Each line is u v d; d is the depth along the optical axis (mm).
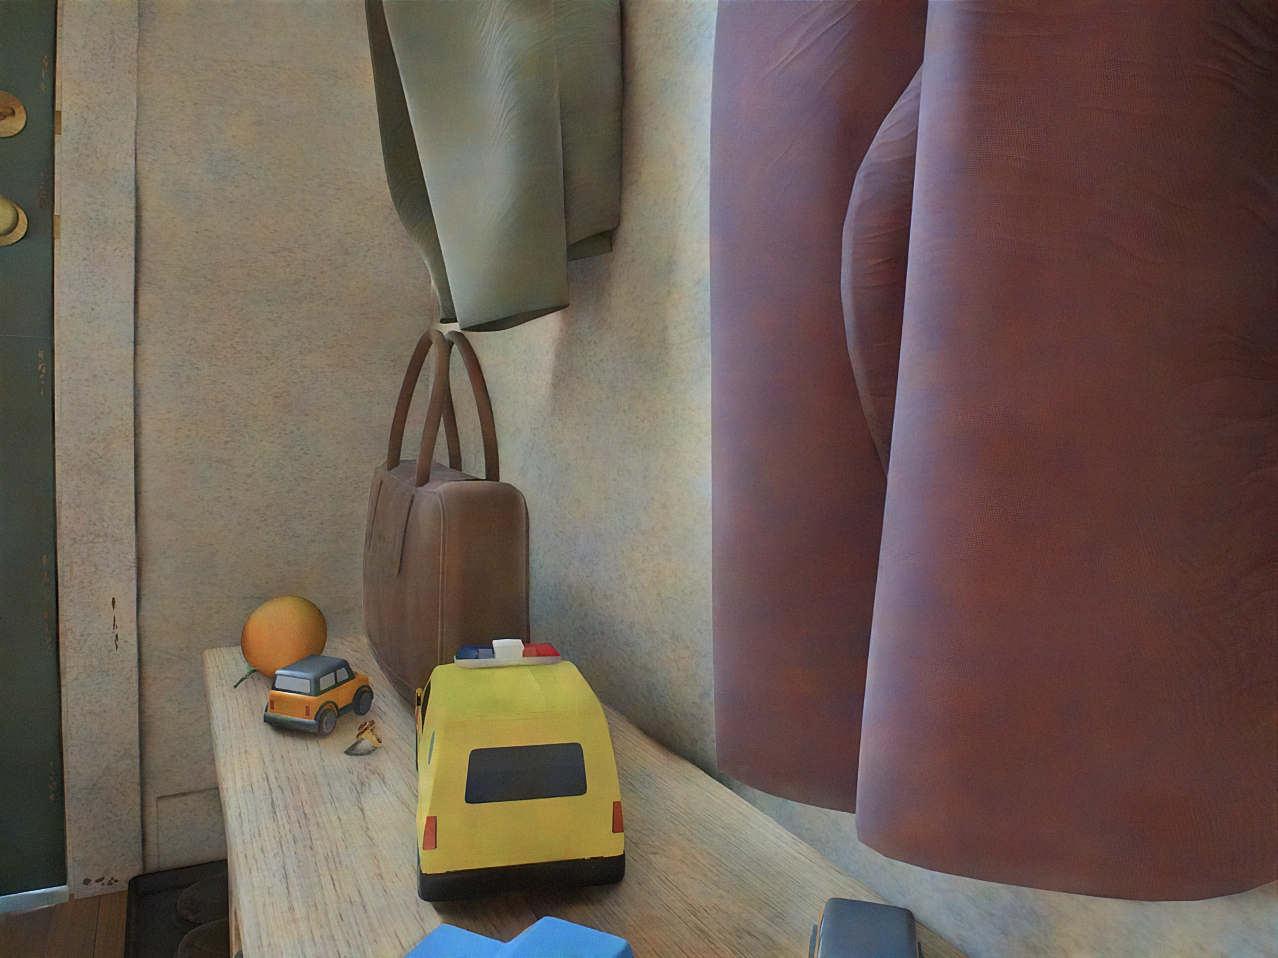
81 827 1194
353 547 1370
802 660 440
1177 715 275
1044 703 273
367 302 1350
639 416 788
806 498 423
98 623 1187
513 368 1069
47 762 1188
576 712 467
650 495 770
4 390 1131
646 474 777
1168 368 271
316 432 1329
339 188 1315
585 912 464
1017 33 265
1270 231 288
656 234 759
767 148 413
